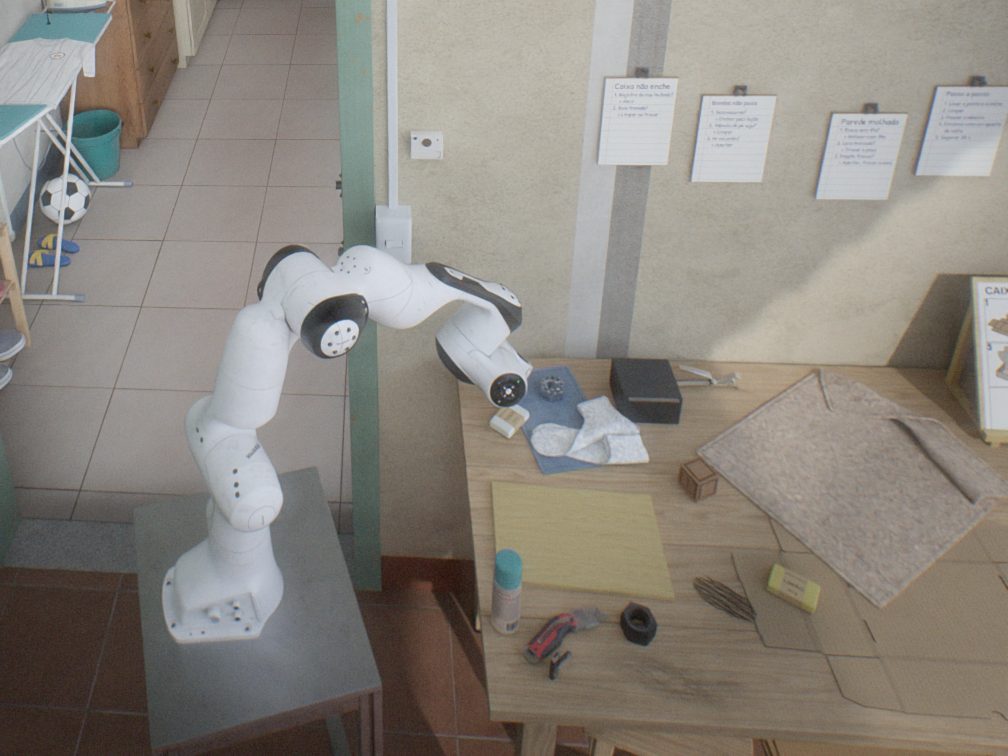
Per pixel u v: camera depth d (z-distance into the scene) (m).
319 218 4.017
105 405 3.139
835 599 1.592
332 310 1.450
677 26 1.780
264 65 5.355
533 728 1.539
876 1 1.724
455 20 1.818
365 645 1.620
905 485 1.776
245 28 5.828
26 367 3.315
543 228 1.997
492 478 1.845
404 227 1.965
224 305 3.553
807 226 1.934
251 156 4.491
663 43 1.797
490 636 1.568
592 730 1.784
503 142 1.919
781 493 1.775
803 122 1.838
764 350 2.075
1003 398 1.861
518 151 1.925
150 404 3.133
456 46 1.841
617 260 2.013
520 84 1.862
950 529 1.691
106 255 3.864
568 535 1.714
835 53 1.773
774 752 2.108
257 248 3.854
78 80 4.469
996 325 1.872
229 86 5.147
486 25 1.816
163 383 3.214
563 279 2.046
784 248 1.961
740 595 1.601
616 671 1.508
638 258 2.005
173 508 1.885
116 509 2.776
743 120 1.842
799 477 1.804
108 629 2.453
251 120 4.799
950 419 1.916
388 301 1.549
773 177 1.895
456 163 1.950
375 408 2.237
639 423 1.947
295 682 1.571
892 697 1.450
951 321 1.997
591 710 1.458
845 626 1.550
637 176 1.923
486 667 1.524
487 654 1.542
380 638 2.394
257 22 5.901
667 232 1.972
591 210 1.967
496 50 1.836
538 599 1.621
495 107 1.888
